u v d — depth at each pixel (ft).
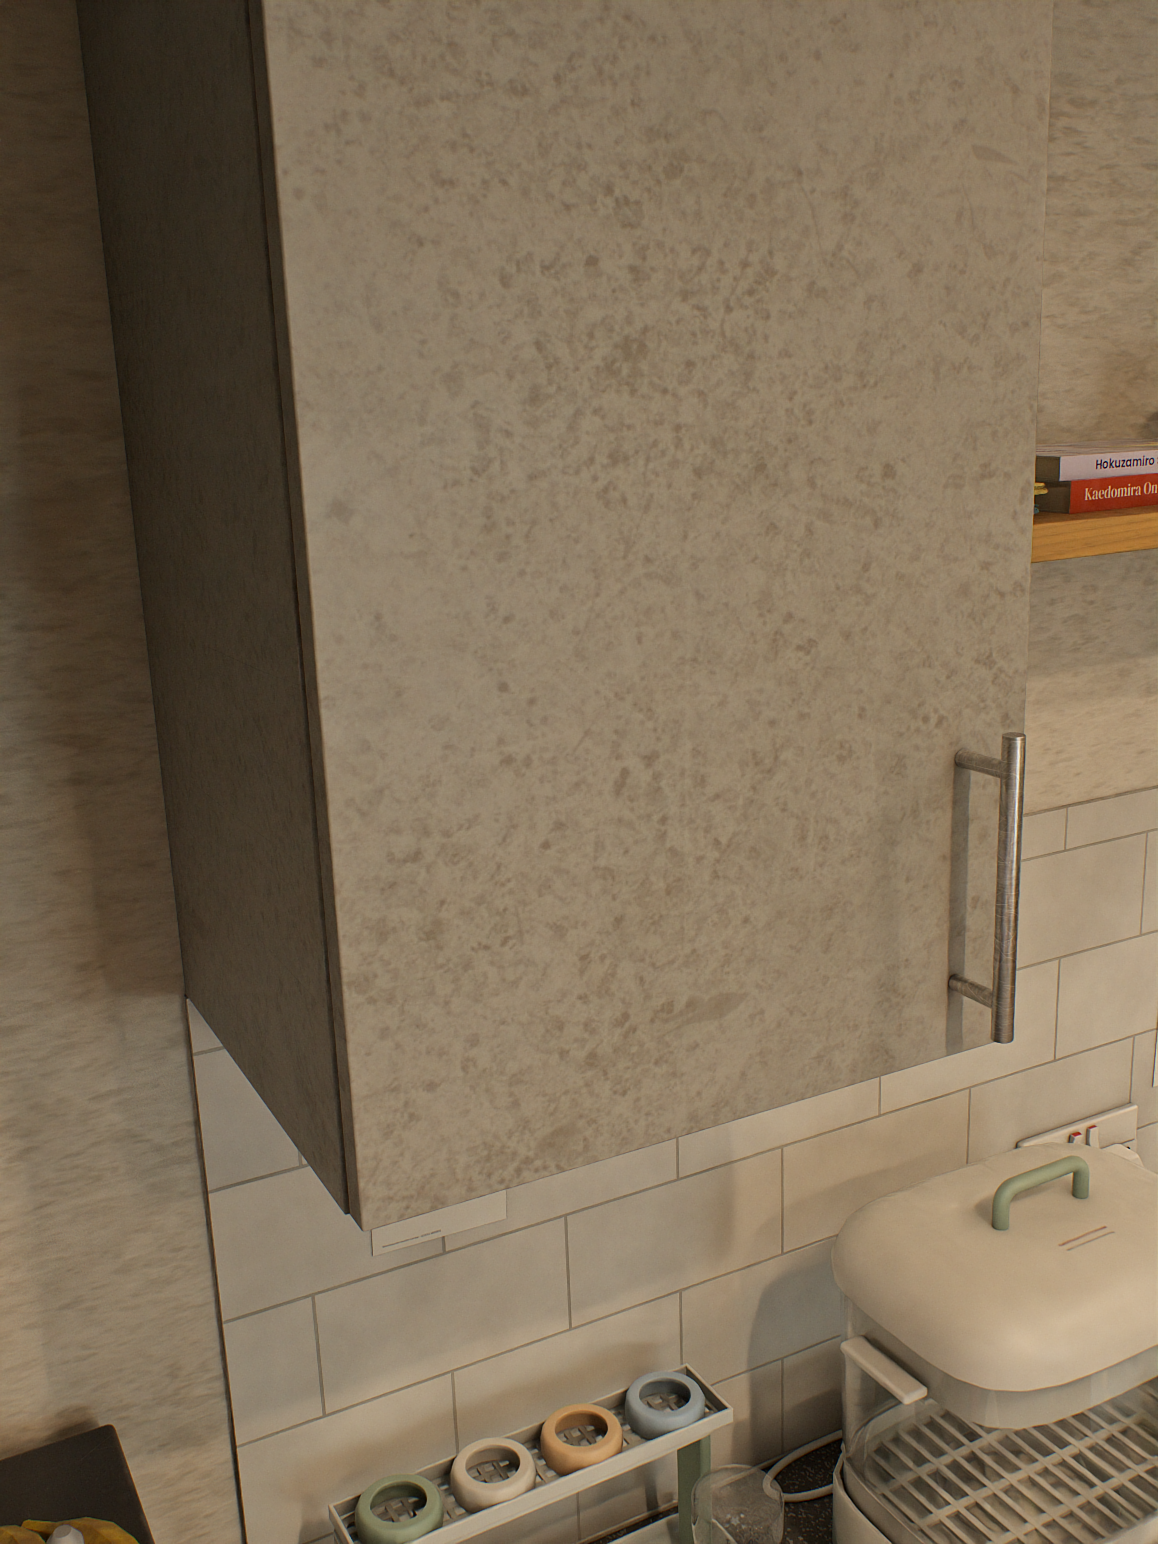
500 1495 3.419
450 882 2.211
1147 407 4.140
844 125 2.250
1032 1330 3.259
